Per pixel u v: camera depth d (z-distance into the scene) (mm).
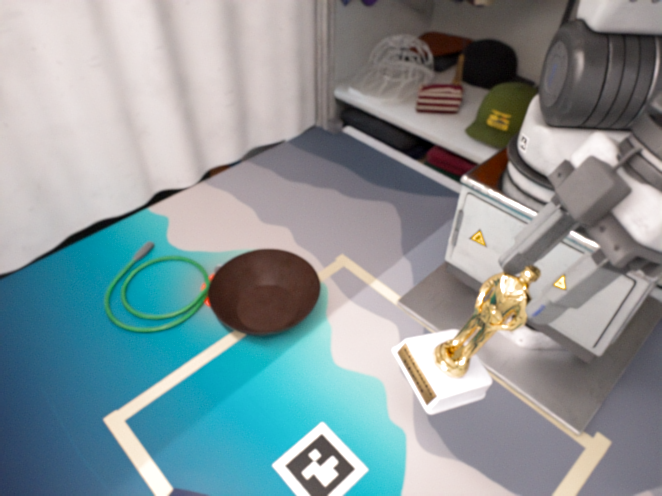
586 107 536
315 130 1227
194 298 832
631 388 712
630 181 329
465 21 1723
